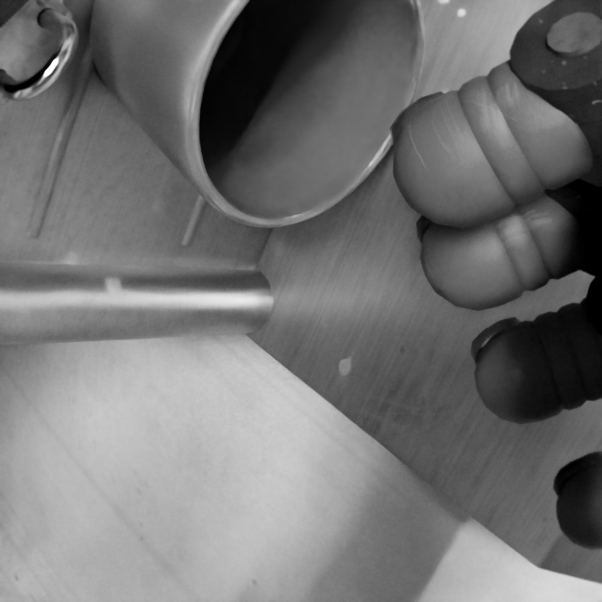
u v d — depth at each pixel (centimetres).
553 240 8.3
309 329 41.4
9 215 30.4
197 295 38.7
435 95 7.8
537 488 33.0
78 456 64.5
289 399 48.9
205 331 40.3
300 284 41.8
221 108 32.3
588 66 6.2
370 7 27.7
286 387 49.1
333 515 46.7
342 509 46.3
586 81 6.1
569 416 32.1
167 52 22.7
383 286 38.4
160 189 35.7
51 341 33.6
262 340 43.6
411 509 43.1
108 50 26.5
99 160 32.3
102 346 61.8
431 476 36.6
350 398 39.7
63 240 33.2
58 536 67.3
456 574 41.1
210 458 53.7
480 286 8.7
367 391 39.0
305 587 48.2
